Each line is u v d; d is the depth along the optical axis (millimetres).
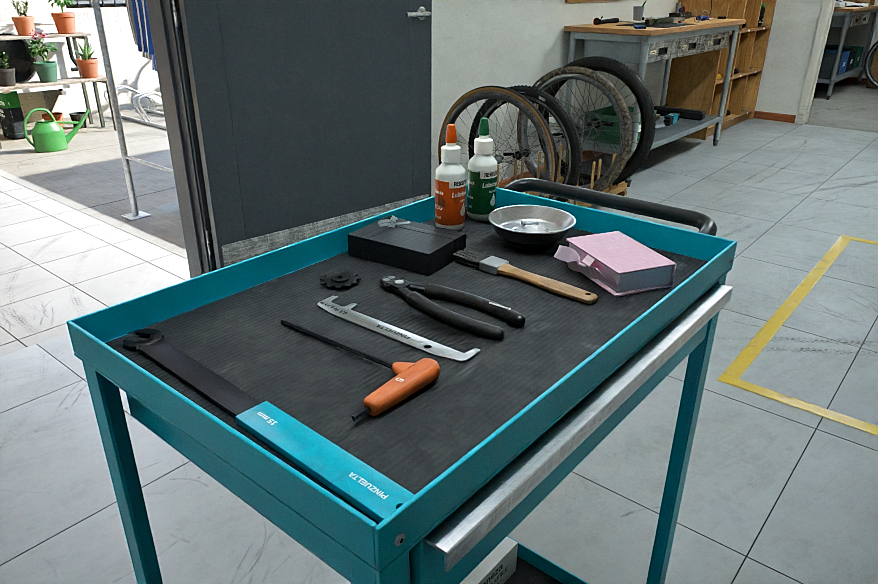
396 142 2929
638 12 4499
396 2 2703
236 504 1626
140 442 1840
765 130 5724
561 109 3122
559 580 1269
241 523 1569
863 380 2146
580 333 701
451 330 705
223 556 1479
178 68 2300
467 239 952
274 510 569
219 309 747
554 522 1577
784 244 3250
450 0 3238
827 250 3180
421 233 886
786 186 4168
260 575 1433
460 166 949
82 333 630
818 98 7302
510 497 498
